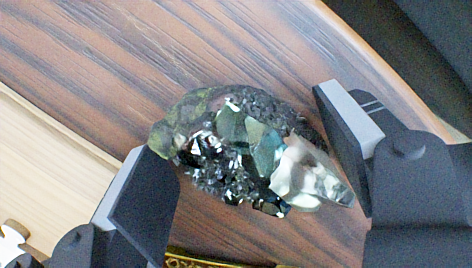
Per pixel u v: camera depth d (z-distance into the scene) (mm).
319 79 93
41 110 103
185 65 94
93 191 108
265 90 96
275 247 130
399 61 473
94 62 94
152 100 100
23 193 121
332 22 85
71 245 54
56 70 96
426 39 389
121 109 102
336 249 130
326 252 131
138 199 74
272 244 129
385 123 59
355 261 134
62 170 104
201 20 87
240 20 86
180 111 86
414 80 491
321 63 91
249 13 85
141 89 98
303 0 82
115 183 75
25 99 101
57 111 104
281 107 86
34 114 99
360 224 122
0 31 89
